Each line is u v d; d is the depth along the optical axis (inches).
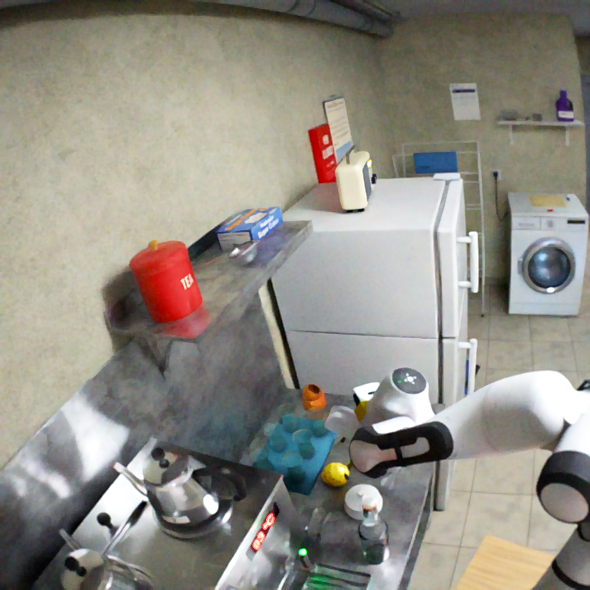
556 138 103.79
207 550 23.67
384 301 50.31
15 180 23.56
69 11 24.40
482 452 20.31
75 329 29.44
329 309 54.11
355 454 27.55
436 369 52.44
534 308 114.61
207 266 39.58
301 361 60.91
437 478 64.40
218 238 41.89
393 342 52.89
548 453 73.24
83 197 29.59
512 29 92.01
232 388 49.10
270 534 27.31
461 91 109.25
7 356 23.57
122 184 33.34
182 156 40.26
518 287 113.62
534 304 114.00
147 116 35.14
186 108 40.04
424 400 28.73
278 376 59.55
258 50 51.90
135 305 34.81
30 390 25.23
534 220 101.78
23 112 23.13
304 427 53.72
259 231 41.31
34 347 25.80
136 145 34.35
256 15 50.60
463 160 120.50
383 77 116.37
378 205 53.02
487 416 19.54
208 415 44.77
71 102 27.05
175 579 21.63
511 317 118.19
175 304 30.62
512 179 116.76
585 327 104.33
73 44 25.82
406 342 52.11
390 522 38.51
